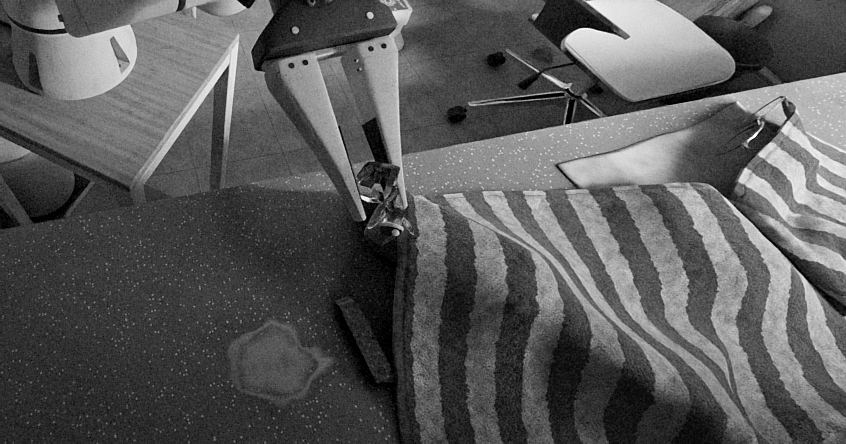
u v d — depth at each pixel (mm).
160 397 425
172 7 482
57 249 504
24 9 593
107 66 688
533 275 392
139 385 430
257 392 427
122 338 453
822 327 450
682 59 1299
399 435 408
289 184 548
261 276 487
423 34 2020
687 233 473
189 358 443
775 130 588
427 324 419
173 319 463
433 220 420
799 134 531
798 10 1627
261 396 425
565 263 458
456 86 1855
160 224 520
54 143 661
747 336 446
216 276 487
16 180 1323
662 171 555
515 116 1772
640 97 1280
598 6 1438
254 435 408
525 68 1760
